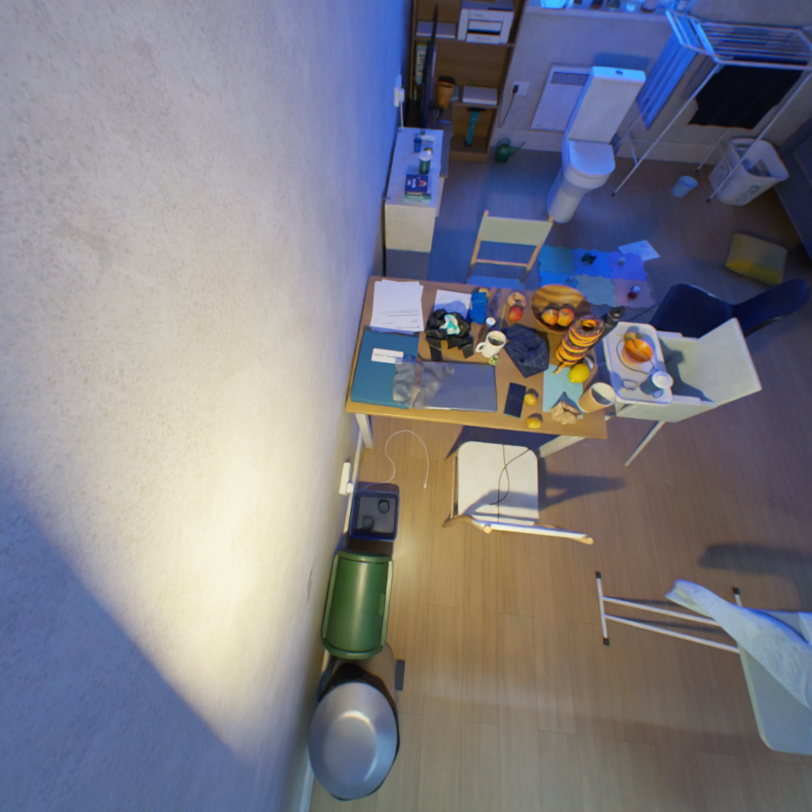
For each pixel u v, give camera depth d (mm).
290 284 605
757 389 1145
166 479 333
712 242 2670
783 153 2704
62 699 246
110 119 236
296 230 606
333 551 1386
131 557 298
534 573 1707
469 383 1279
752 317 1668
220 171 367
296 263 623
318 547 1083
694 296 1856
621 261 2516
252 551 561
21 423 201
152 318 293
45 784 240
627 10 2259
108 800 301
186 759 424
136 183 263
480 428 2013
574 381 1273
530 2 2277
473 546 1753
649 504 1853
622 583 1696
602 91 2175
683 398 1278
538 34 2416
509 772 1407
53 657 236
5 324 188
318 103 651
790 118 2710
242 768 620
